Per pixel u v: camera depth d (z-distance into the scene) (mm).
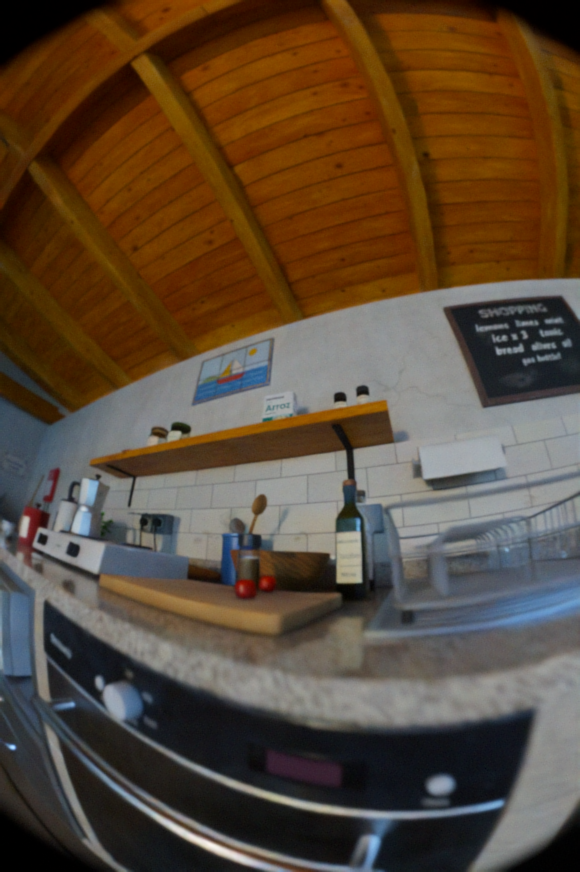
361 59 343
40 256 1118
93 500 698
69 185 768
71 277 1314
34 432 2186
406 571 686
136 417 1529
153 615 241
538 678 77
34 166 520
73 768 123
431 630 190
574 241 836
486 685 89
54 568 373
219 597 318
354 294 1484
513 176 700
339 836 58
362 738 107
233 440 875
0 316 1433
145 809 60
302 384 1127
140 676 174
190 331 1768
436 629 189
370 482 847
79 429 1867
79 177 768
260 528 921
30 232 946
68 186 765
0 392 1691
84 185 821
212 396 1299
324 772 98
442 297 1049
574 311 760
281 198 1042
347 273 1376
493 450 622
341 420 750
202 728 138
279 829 71
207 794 102
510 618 166
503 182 750
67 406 2564
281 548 864
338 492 874
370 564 568
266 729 127
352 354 1096
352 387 1029
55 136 448
